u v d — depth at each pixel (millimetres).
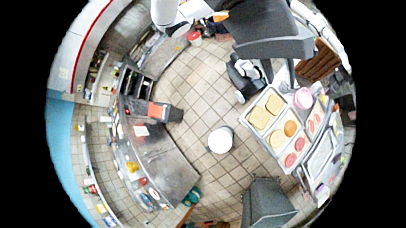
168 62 1814
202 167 1364
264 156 1035
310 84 276
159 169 833
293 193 530
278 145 346
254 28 54
